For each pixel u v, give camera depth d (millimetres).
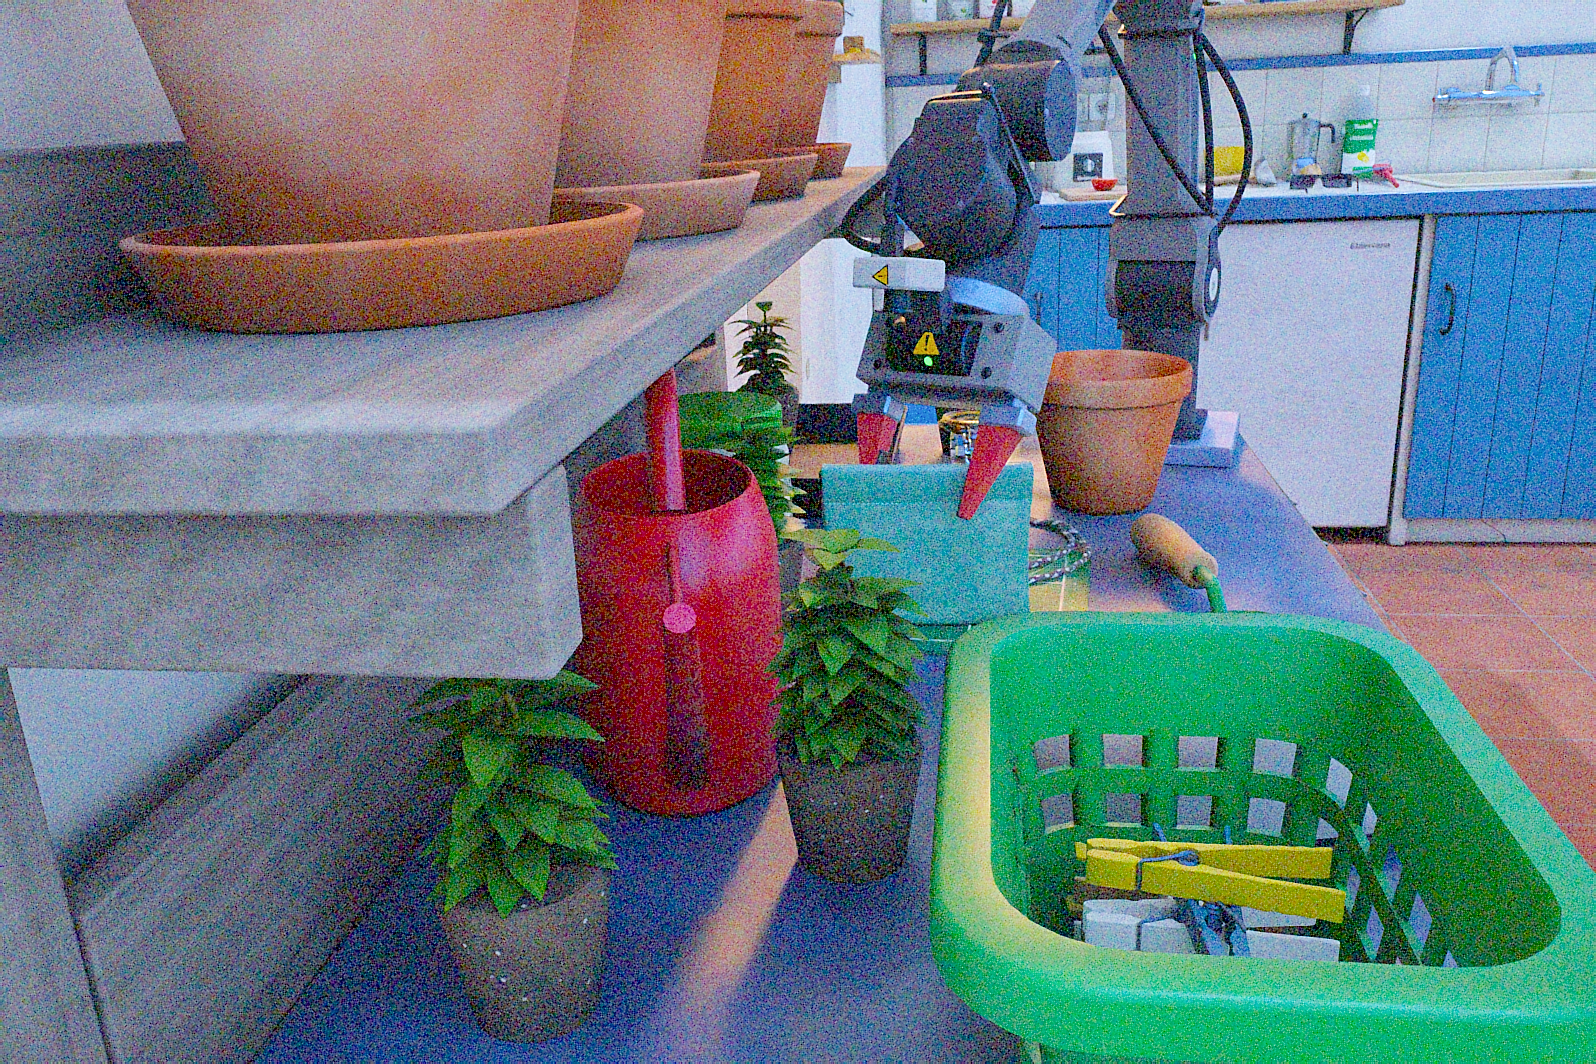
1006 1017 284
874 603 469
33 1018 332
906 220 670
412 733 547
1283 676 452
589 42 525
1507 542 3321
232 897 416
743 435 723
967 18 3541
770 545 565
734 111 753
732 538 537
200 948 399
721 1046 419
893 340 714
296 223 349
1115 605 766
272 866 439
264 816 434
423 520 258
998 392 689
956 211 655
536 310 360
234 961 417
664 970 458
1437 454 3229
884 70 3692
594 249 365
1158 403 882
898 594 486
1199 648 456
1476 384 3162
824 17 941
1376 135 3584
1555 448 3183
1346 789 501
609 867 427
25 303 357
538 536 256
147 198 409
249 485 239
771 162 750
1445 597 2987
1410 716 392
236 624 272
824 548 502
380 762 518
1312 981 272
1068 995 274
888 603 482
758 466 717
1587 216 3006
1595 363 3107
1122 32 969
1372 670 426
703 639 531
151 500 243
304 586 266
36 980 333
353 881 496
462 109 344
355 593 265
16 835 326
